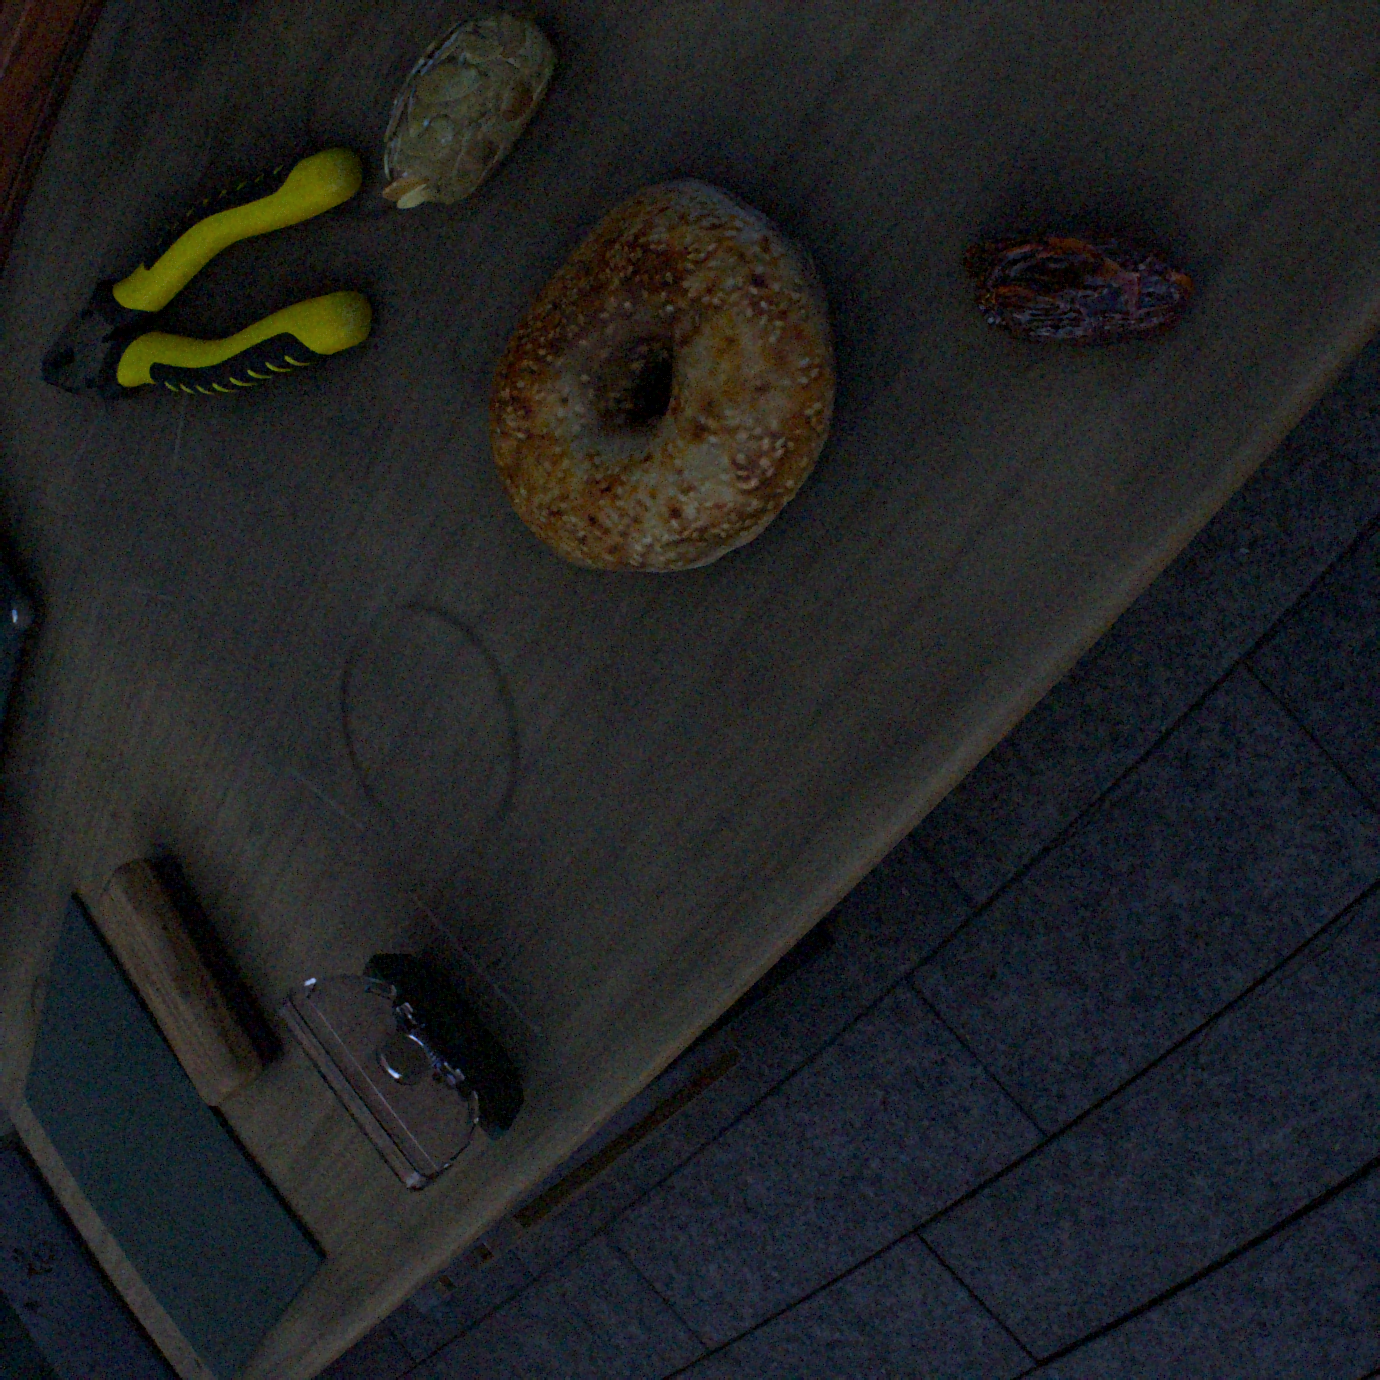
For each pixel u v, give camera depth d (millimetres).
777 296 246
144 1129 536
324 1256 471
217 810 442
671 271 252
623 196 295
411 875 386
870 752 290
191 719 440
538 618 336
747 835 313
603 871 342
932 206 254
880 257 263
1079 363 244
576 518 280
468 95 278
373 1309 464
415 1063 350
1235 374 227
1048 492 254
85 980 535
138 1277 606
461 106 280
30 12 381
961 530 266
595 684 330
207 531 413
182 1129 511
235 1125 488
